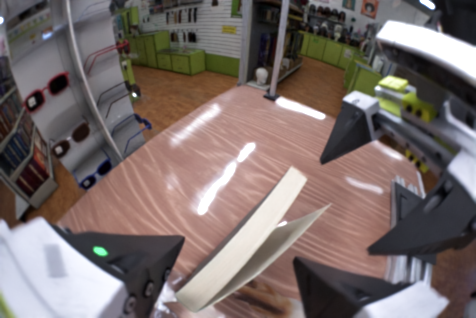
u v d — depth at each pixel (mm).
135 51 3524
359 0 3213
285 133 558
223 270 70
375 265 239
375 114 121
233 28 2391
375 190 395
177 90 2572
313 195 389
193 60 2877
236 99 707
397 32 56
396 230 55
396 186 348
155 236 71
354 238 299
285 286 238
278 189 99
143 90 2611
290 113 653
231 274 69
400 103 98
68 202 1012
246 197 382
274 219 88
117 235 53
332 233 314
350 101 143
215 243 301
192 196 375
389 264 221
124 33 3701
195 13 2379
